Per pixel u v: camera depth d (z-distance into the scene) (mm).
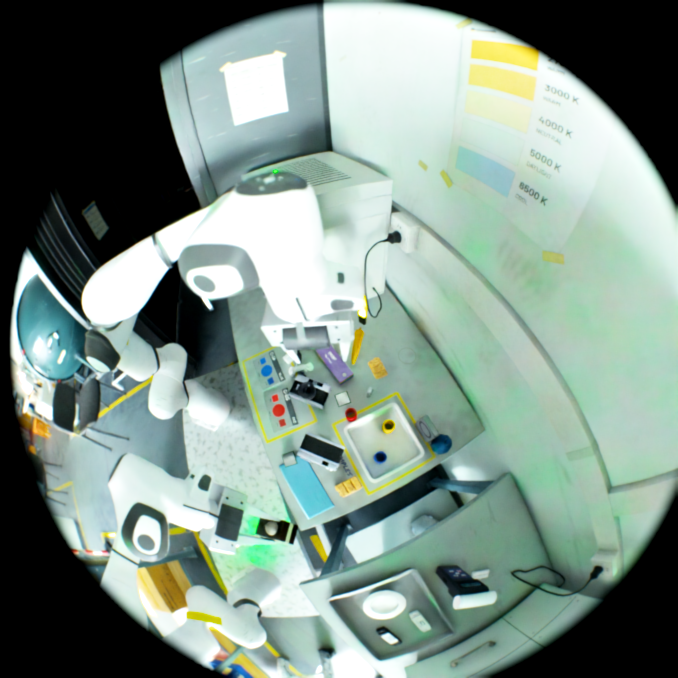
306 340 331
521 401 471
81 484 849
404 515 1030
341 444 631
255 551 592
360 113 464
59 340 816
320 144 705
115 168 651
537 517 463
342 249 620
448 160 351
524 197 256
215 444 798
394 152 475
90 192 441
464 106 218
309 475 586
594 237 174
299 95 465
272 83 372
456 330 637
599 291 204
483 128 228
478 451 752
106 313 204
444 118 278
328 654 501
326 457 566
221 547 255
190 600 209
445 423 651
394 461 601
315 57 315
